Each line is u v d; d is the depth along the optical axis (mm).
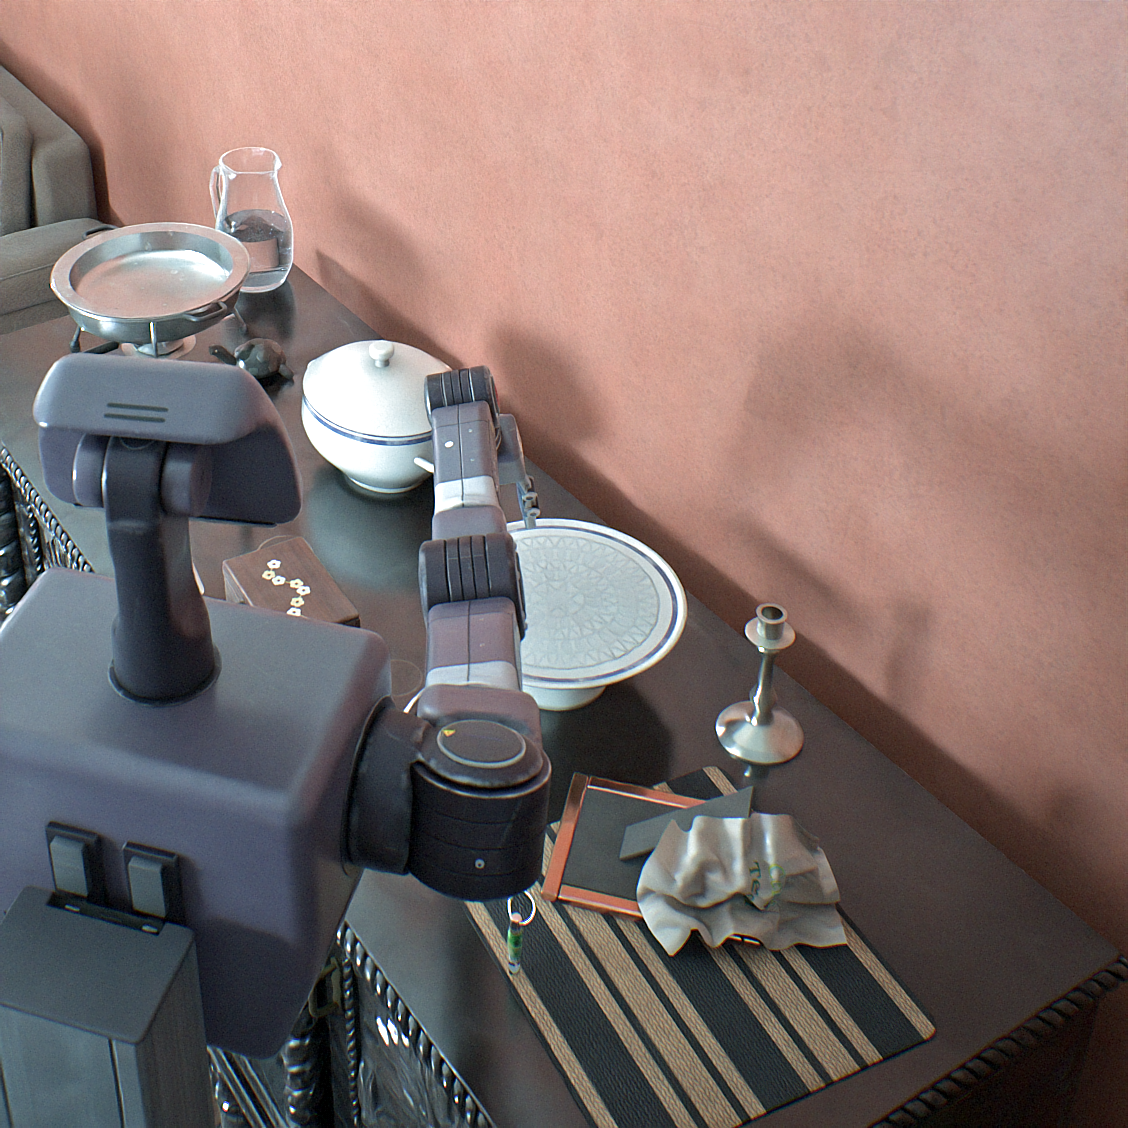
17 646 1231
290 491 1164
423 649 2055
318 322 2756
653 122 2068
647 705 1958
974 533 1773
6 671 1208
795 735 1892
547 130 2275
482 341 2583
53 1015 1088
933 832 1779
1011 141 1594
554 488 2335
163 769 1121
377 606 2128
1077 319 1581
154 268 2668
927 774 1940
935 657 1876
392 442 2235
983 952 1646
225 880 1134
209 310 2503
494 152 2409
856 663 1999
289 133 2994
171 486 1098
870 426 1870
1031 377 1649
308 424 2324
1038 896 1702
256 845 1107
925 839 1771
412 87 2566
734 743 1887
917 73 1674
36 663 1214
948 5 1618
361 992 1941
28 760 1147
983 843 1764
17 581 2873
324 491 2347
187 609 1174
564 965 1645
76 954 1128
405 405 2252
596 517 2274
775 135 1880
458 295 2611
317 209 2975
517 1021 1595
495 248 2476
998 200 1627
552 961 1649
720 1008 1597
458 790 1144
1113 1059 1797
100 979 1110
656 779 1857
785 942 1657
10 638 1239
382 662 1220
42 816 1168
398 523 2277
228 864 1125
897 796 1824
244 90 3116
